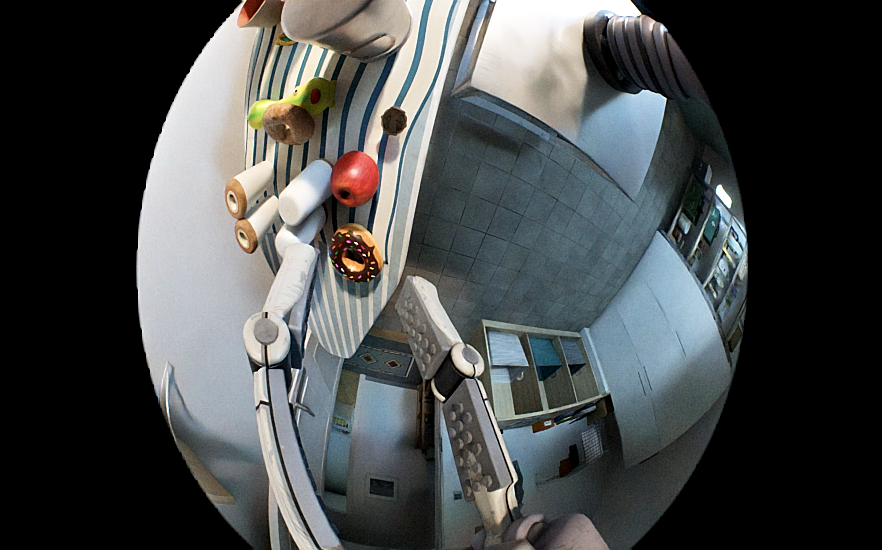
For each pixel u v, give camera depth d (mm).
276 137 178
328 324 491
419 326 71
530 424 1589
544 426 1488
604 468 1225
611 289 1761
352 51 118
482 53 248
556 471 1286
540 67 249
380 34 109
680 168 749
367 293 418
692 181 660
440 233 1363
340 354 591
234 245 339
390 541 1111
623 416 1180
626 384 1312
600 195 1139
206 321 221
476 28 529
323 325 495
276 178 250
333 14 55
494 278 1609
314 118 207
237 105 181
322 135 226
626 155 323
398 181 280
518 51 236
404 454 2136
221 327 288
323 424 973
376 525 1249
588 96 263
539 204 1226
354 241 296
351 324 486
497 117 917
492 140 999
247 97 141
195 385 129
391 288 409
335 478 3384
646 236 1314
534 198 1202
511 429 1609
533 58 240
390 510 1482
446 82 807
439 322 67
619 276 1644
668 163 792
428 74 191
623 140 301
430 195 1202
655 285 1214
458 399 52
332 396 1226
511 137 981
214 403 190
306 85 149
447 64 187
